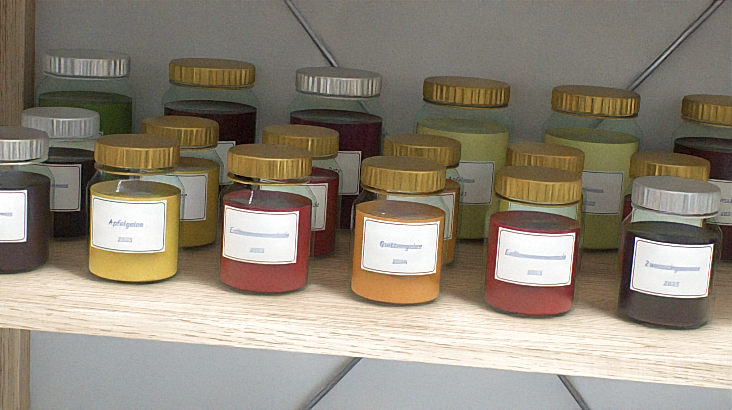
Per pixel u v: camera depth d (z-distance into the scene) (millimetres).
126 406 1421
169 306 1003
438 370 1390
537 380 1385
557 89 1243
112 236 1036
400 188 1019
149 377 1413
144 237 1037
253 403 1411
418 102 1338
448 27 1321
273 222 1026
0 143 1034
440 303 1054
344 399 1403
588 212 1226
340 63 1336
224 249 1043
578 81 1323
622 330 1017
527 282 1020
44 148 1060
